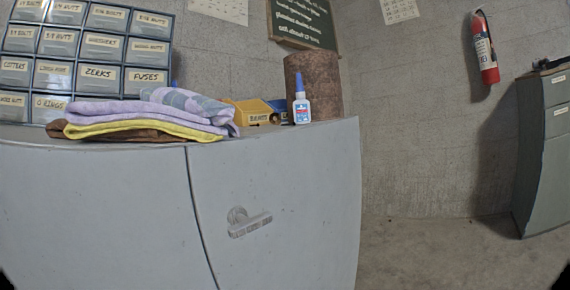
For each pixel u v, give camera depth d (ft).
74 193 0.271
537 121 1.109
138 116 0.527
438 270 1.357
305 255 0.881
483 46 2.328
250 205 0.722
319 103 1.442
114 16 1.061
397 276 1.658
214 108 0.694
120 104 0.504
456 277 0.990
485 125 2.455
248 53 2.637
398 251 2.284
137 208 0.412
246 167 0.754
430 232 2.432
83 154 0.334
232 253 0.592
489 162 2.230
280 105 2.228
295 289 0.753
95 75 0.928
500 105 2.233
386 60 4.254
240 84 2.453
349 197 1.345
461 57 2.967
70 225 0.215
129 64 1.138
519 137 1.704
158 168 0.505
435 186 3.051
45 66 0.620
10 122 0.325
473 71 2.757
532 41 1.597
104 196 0.345
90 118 0.418
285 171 0.906
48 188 0.204
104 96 0.968
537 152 0.984
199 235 0.530
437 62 3.373
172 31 1.427
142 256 0.351
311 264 0.899
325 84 1.474
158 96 0.836
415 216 3.200
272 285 0.661
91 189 0.321
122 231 0.343
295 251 0.834
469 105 2.784
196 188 0.582
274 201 0.818
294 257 0.818
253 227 0.568
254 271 0.627
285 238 0.809
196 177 0.593
